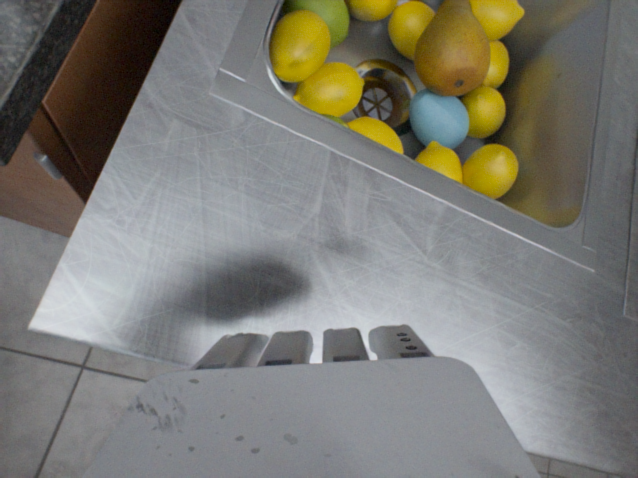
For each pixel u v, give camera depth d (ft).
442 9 1.329
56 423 3.008
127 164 0.703
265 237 0.776
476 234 0.972
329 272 0.815
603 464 1.015
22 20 0.676
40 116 0.805
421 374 0.305
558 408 0.987
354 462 0.232
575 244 1.087
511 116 1.557
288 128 0.821
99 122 1.166
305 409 0.276
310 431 0.256
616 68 1.288
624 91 1.286
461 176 1.391
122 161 0.701
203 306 0.715
